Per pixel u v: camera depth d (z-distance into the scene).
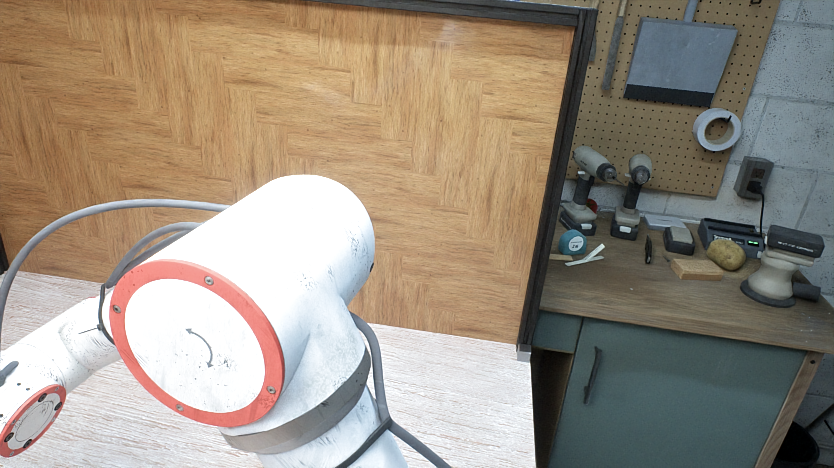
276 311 0.322
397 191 1.160
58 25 1.113
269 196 0.404
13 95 1.191
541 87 1.034
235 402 0.344
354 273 0.419
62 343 0.625
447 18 1.007
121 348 0.352
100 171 1.239
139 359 0.352
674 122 1.676
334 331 0.370
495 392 1.128
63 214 1.301
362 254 0.432
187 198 1.237
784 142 1.673
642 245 1.625
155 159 1.208
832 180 1.697
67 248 1.340
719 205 1.780
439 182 1.139
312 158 1.156
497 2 0.958
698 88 1.600
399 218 1.185
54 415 0.615
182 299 0.321
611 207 1.843
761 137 1.677
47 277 1.374
